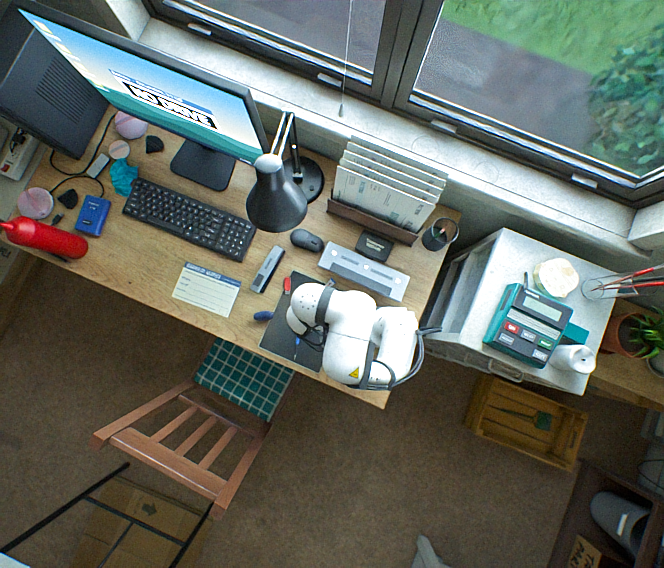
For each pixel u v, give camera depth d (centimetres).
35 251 99.6
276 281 98.3
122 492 160.3
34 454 164.8
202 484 78.7
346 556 159.0
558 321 78.8
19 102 80.4
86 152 102.9
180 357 169.5
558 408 164.7
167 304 97.7
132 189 99.7
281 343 96.0
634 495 154.8
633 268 93.2
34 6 62.2
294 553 159.3
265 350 95.8
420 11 59.4
